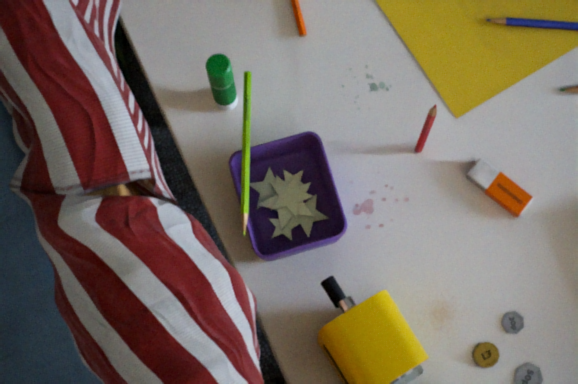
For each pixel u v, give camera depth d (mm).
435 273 905
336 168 929
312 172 926
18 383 653
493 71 949
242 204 874
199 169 931
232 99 921
